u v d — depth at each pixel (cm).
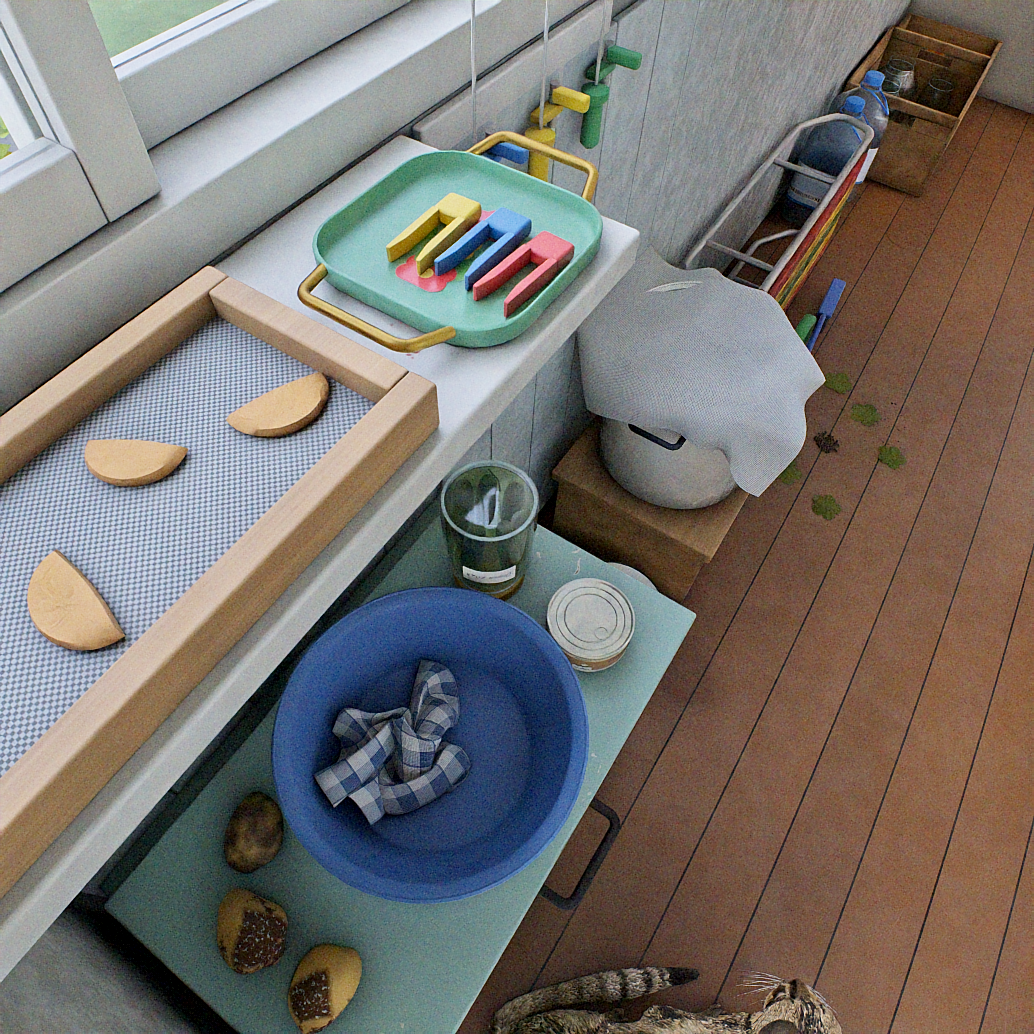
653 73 89.5
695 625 137.0
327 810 67.8
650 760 123.0
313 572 34.7
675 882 112.6
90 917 71.1
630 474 122.2
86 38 34.6
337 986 60.9
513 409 105.6
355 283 43.6
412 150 54.8
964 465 160.2
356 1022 62.7
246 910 63.3
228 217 46.3
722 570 143.7
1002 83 248.9
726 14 101.0
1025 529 151.1
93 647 30.1
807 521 150.7
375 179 52.5
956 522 151.6
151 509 34.5
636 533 130.9
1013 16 233.7
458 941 66.5
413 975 64.8
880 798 120.3
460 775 73.5
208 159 44.9
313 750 70.9
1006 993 104.6
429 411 37.8
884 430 165.1
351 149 52.8
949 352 180.1
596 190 92.6
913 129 205.0
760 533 148.8
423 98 56.8
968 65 224.1
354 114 51.3
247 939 61.8
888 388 172.5
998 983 105.4
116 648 30.6
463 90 60.6
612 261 48.2
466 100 59.8
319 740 72.2
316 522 33.4
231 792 73.1
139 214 41.7
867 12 189.1
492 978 104.8
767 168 160.9
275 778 65.4
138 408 37.9
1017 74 244.5
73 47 34.3
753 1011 103.2
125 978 63.1
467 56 58.8
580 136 78.4
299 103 48.9
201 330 41.3
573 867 113.5
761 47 122.9
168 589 32.2
